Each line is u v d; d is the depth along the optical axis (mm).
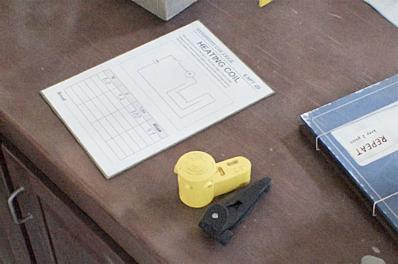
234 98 1215
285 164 1131
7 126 1286
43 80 1249
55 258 1485
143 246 1046
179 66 1264
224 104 1207
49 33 1324
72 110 1201
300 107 1206
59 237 1355
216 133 1171
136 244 1060
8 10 1365
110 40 1311
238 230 1055
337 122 1149
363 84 1238
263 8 1364
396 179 1078
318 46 1298
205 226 1036
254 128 1177
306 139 1162
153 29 1329
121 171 1121
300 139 1162
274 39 1310
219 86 1233
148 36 1317
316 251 1032
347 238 1045
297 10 1360
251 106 1208
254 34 1319
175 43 1301
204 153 1065
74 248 1321
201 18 1347
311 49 1293
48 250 1469
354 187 1094
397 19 1339
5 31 1328
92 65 1271
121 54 1284
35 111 1204
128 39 1313
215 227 1028
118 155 1140
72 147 1155
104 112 1197
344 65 1267
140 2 1361
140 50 1290
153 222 1064
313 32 1321
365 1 1373
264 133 1171
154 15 1353
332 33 1319
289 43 1303
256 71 1259
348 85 1237
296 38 1311
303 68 1263
